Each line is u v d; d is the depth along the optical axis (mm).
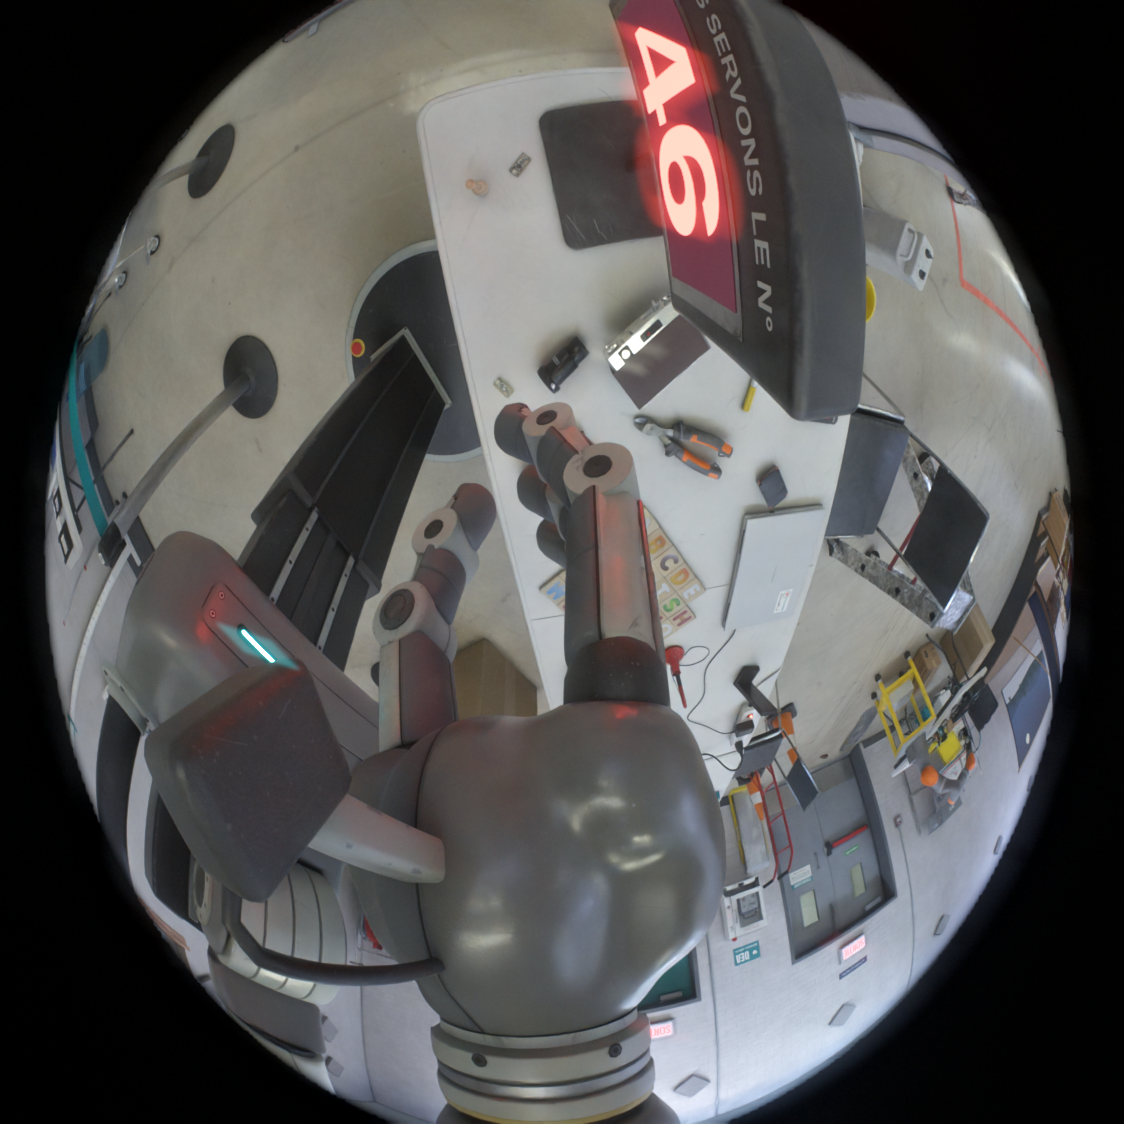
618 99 367
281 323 1116
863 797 3562
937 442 1489
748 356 176
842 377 133
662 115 162
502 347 589
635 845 66
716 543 834
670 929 64
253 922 129
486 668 1994
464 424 1160
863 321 119
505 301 548
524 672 2291
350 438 651
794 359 135
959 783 1664
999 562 2218
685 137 149
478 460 1525
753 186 114
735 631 1012
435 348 1022
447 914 54
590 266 523
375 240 1021
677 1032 2207
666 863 68
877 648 2574
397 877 55
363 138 796
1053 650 1302
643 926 65
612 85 353
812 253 106
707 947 2864
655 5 84
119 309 717
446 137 391
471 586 1891
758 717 1327
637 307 561
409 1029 2360
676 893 67
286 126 661
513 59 699
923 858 2401
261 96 493
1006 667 3268
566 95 364
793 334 129
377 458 716
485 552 1780
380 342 992
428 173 422
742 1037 1904
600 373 622
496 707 1932
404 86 706
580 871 63
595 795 66
